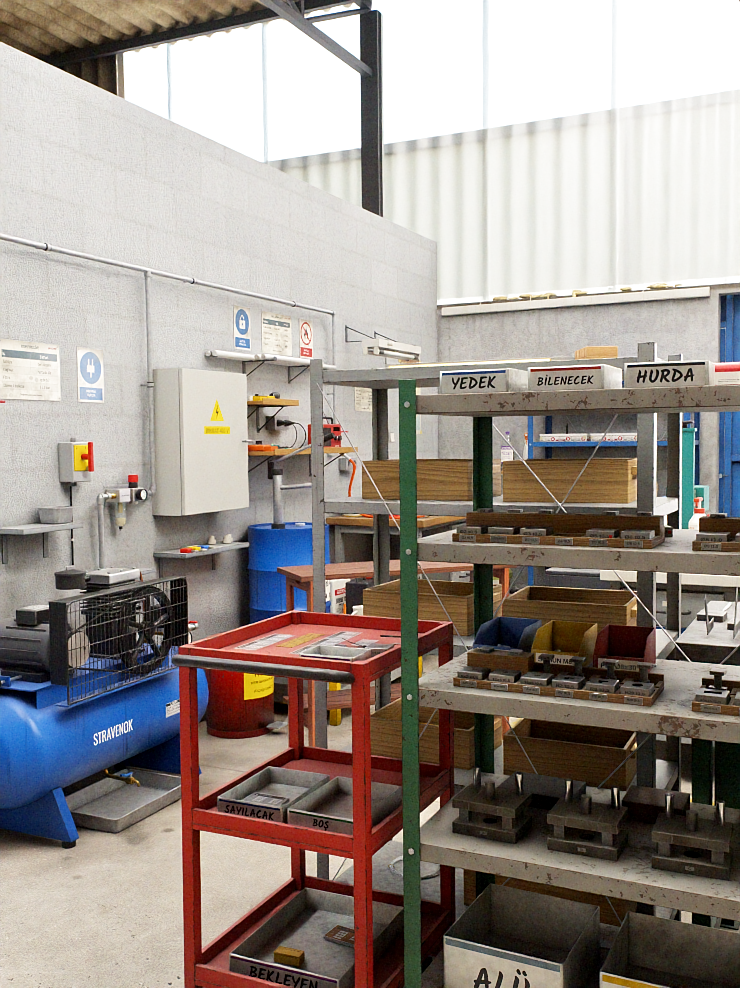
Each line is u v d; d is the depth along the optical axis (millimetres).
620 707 1798
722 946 2010
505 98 7028
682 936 2042
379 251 6365
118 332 4128
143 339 4272
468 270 7187
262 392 5133
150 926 2739
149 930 2717
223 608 4842
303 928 2356
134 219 4211
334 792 2277
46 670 3305
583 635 2088
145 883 3001
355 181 7531
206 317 4683
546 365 2310
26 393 3674
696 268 6521
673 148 6534
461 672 1963
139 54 8305
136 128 4217
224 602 4849
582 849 1897
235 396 4599
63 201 3837
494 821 2025
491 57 7026
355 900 1969
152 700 3668
